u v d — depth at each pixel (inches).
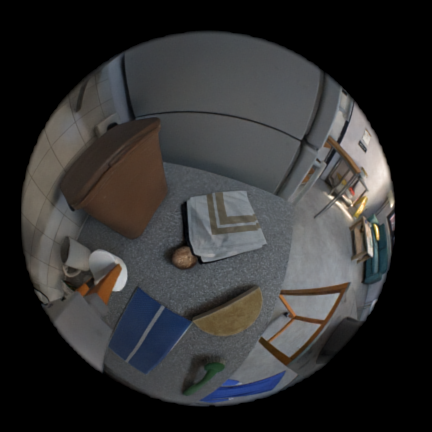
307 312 30.80
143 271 9.47
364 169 27.26
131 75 4.76
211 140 12.83
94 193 4.40
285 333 27.87
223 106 8.59
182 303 8.40
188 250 9.22
